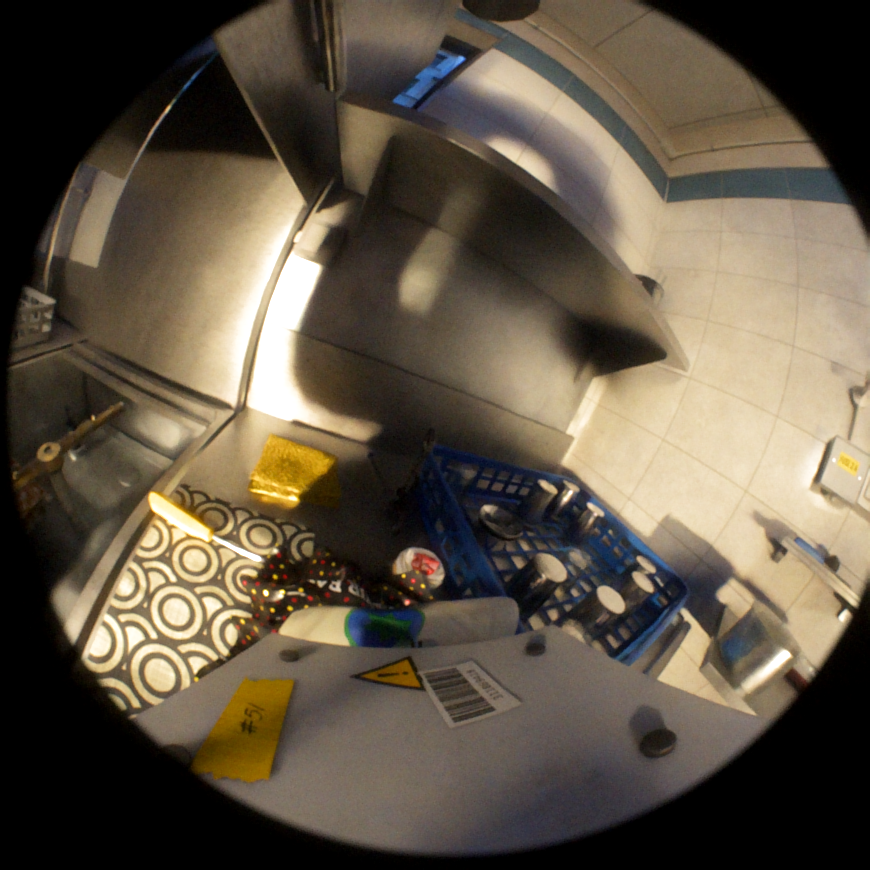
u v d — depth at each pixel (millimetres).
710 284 488
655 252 695
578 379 764
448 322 589
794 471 210
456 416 661
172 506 159
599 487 737
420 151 232
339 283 481
